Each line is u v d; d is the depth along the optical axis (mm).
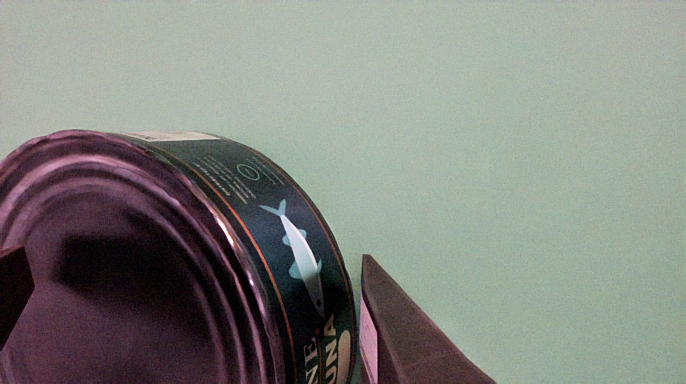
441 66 96
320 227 105
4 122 156
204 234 88
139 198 94
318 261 99
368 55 102
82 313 105
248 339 86
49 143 100
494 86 93
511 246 95
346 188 108
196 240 88
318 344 93
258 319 84
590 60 86
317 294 95
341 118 107
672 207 83
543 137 90
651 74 82
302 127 111
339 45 105
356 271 110
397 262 105
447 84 96
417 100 99
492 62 92
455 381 63
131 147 89
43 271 109
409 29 98
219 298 88
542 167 91
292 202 103
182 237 90
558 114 89
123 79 132
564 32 87
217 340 90
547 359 95
